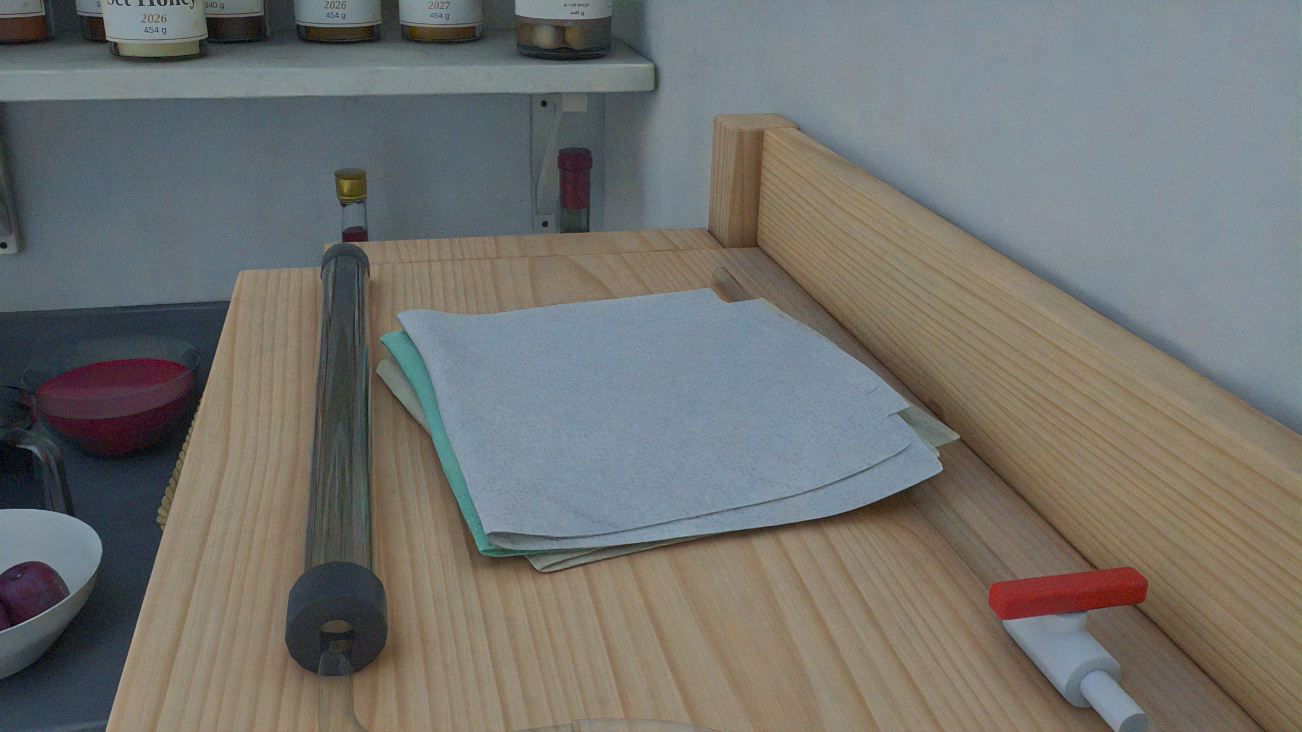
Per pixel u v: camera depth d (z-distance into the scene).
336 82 0.954
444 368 0.437
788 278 0.638
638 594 0.357
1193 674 0.327
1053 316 0.390
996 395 0.428
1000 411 0.426
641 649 0.332
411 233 1.270
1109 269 0.404
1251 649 0.307
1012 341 0.414
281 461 0.430
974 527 0.398
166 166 1.189
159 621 0.338
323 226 1.247
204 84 0.933
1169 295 0.373
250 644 0.329
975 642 0.338
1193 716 0.310
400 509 0.400
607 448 0.411
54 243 1.193
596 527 0.377
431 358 0.445
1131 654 0.335
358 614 0.312
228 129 1.188
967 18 0.488
